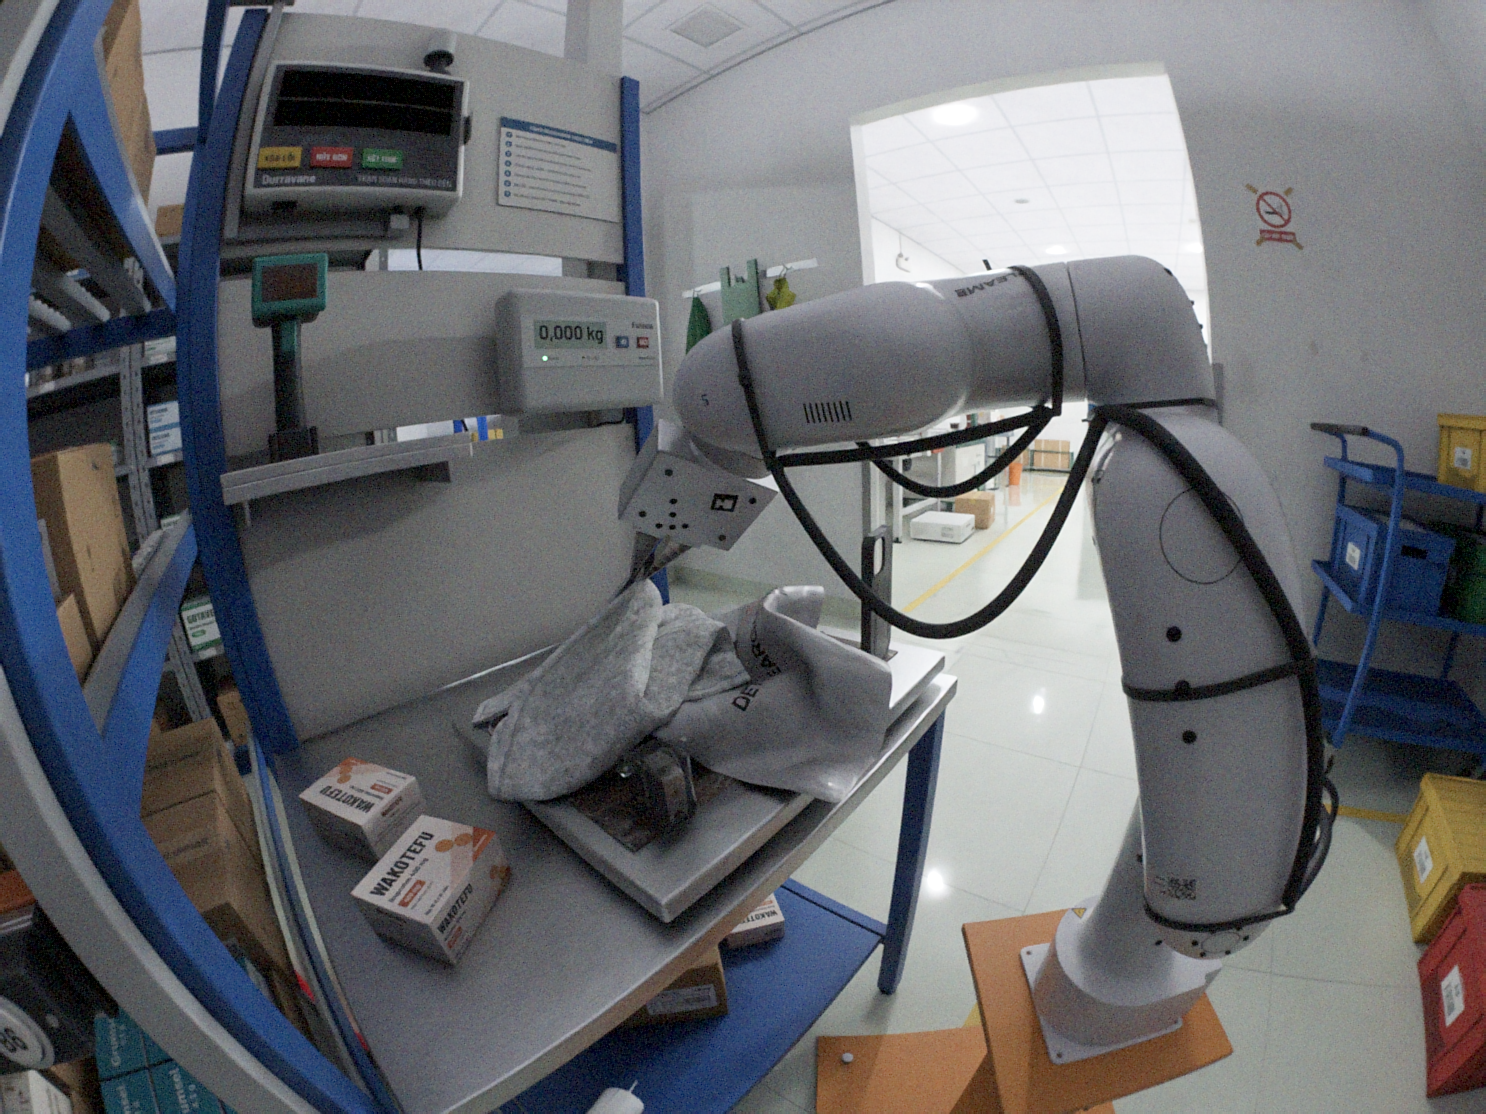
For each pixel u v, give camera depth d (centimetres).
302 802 35.2
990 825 121.4
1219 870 15.0
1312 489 123.2
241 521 43.6
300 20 29.8
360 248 48.7
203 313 35.1
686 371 29.7
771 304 238.8
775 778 41.1
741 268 256.3
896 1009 76.4
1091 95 209.2
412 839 32.6
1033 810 123.7
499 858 34.3
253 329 40.9
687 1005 61.5
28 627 6.1
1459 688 78.2
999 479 731.1
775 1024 62.2
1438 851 42.9
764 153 228.4
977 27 145.6
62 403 83.9
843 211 213.4
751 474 37.7
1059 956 31.5
